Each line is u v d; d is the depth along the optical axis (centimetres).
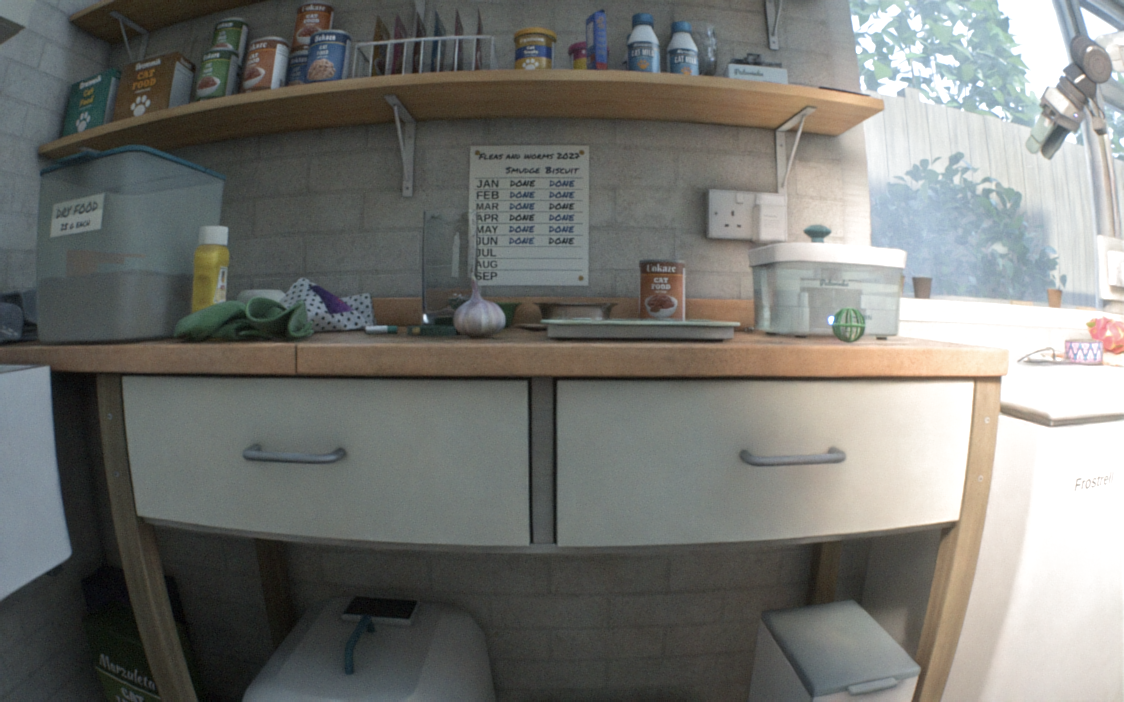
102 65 103.5
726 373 63.3
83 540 107.0
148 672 80.4
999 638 66.4
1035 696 65.9
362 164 110.6
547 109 105.4
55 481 56.3
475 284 72.2
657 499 65.4
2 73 66.7
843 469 65.9
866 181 115.4
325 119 103.7
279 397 63.2
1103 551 64.2
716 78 90.9
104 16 89.3
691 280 114.4
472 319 69.1
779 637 84.3
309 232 111.3
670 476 65.3
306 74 92.8
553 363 62.7
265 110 94.0
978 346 68.1
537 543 67.5
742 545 68.3
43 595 87.4
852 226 116.1
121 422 62.8
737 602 120.1
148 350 61.0
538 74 90.0
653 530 65.7
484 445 64.4
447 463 64.4
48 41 79.4
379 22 95.5
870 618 86.5
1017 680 65.3
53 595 91.2
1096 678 66.8
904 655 73.9
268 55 90.3
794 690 75.6
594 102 101.2
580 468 64.9
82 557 105.4
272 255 111.4
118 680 81.5
